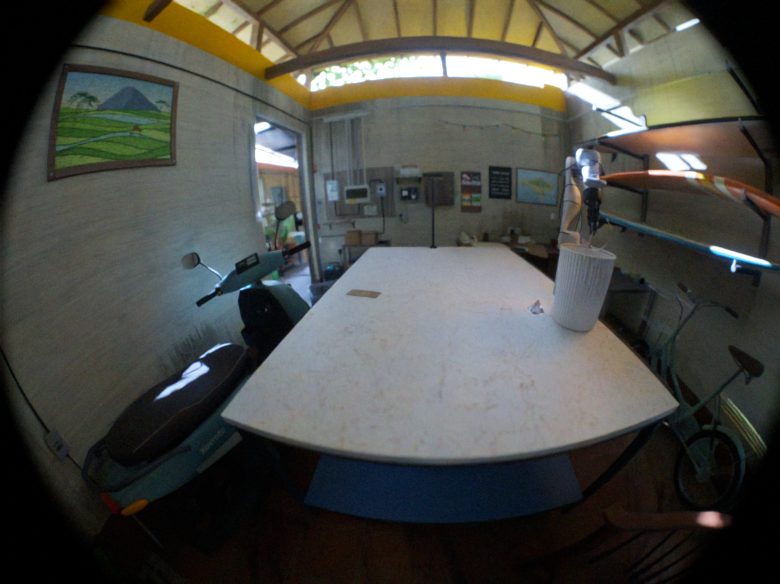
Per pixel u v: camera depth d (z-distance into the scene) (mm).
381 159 2577
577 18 903
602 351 606
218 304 1332
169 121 704
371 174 2645
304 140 2407
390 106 2284
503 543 592
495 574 458
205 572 307
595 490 510
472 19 1428
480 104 2186
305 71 2153
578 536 489
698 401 590
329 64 2130
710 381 530
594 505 599
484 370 621
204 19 539
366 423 479
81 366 349
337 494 740
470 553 581
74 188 285
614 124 1306
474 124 2297
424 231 2860
